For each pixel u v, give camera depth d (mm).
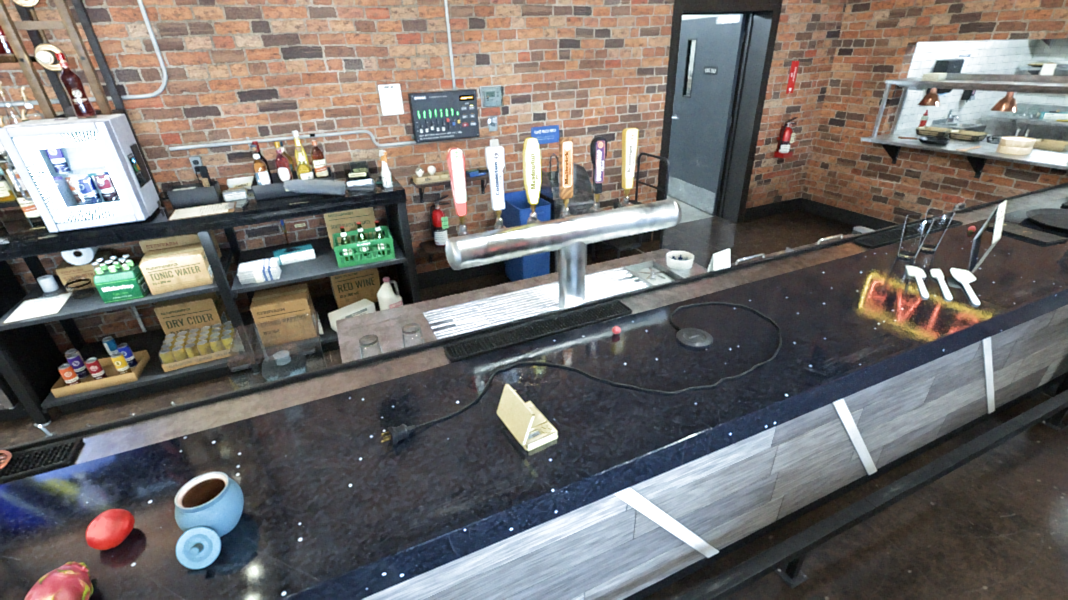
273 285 2946
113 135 2363
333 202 2842
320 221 3607
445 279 4226
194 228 2608
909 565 1850
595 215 1587
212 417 1149
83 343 3277
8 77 2638
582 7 3738
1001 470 2235
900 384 1898
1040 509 2046
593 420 1074
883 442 2071
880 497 1874
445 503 890
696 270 2171
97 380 2799
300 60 3143
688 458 1049
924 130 4597
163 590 762
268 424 1100
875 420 1943
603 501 1401
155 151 3033
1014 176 3900
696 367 1237
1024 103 6026
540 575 1429
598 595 1617
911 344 1296
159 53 2834
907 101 5296
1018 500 2089
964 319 1399
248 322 3478
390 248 3177
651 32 4056
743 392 1142
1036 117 5596
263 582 768
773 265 1815
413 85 3479
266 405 1182
